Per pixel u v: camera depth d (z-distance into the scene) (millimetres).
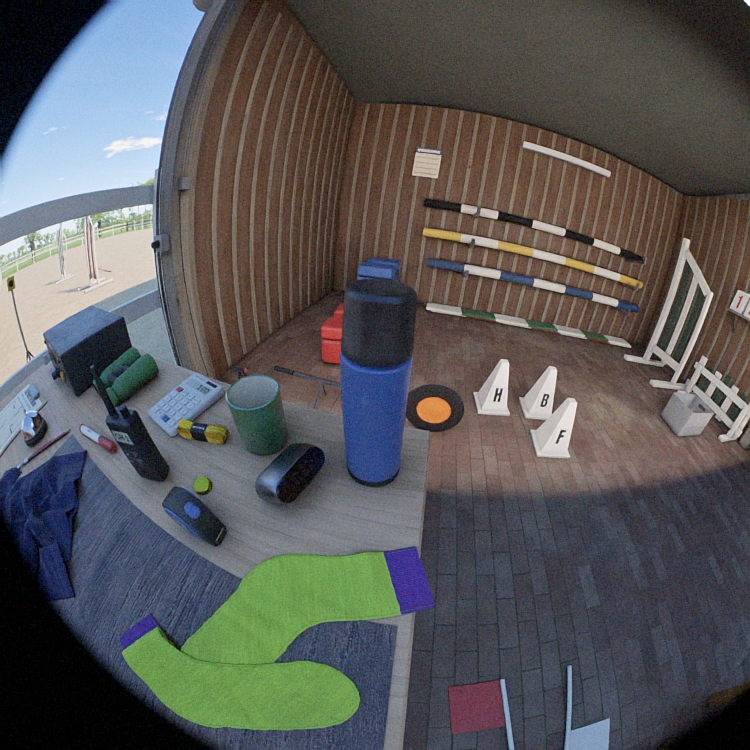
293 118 1465
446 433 1439
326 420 420
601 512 994
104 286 2261
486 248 3101
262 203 1542
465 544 852
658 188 2532
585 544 838
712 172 1591
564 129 2317
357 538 250
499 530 922
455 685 322
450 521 947
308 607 154
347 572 206
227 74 674
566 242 3007
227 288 1406
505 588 678
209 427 306
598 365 2574
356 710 59
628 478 1192
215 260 1227
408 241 3103
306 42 1066
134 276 2899
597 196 2720
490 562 782
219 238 1218
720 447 1382
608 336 3385
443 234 2876
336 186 2692
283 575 179
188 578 120
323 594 174
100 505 105
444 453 1302
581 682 262
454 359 2232
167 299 898
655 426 1665
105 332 293
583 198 2753
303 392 1520
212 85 631
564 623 515
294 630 125
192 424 296
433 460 1248
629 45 715
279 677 69
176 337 988
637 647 321
